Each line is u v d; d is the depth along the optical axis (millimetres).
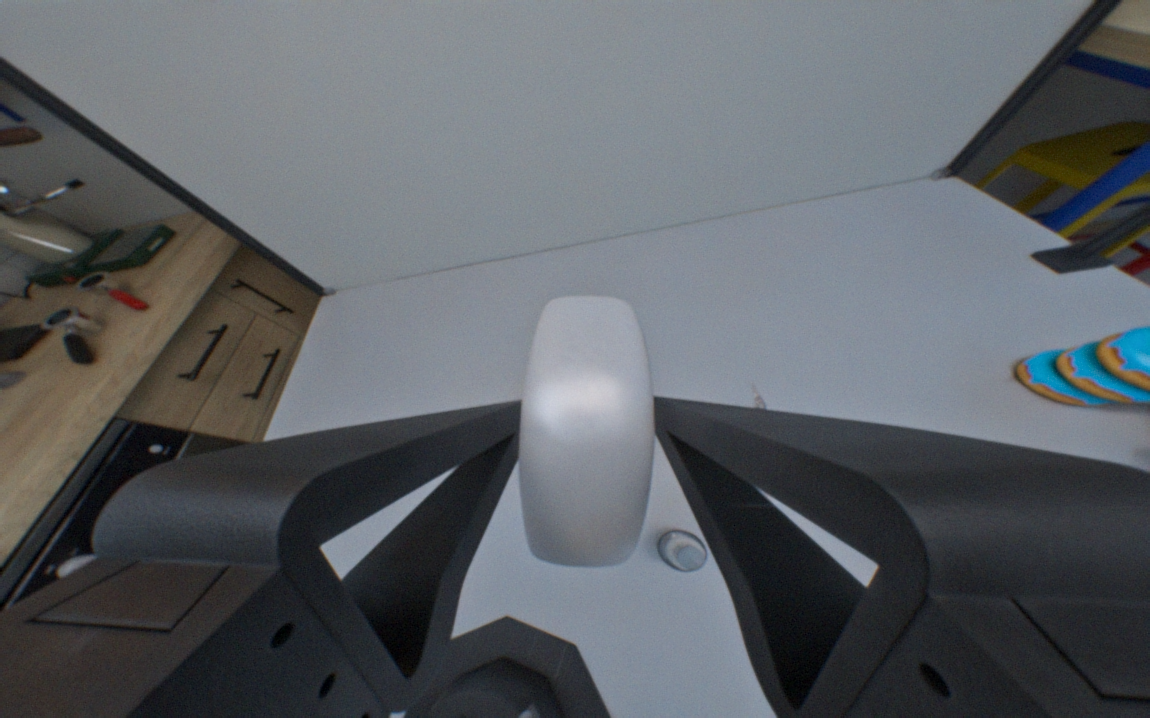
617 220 727
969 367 465
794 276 611
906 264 580
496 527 462
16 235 753
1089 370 377
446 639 57
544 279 734
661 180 648
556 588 409
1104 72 555
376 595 56
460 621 408
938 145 629
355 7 404
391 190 622
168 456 701
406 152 562
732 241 691
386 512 503
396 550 61
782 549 55
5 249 928
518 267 774
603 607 390
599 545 88
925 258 580
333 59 446
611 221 729
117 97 464
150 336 697
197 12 397
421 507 69
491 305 718
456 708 305
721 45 466
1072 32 480
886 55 492
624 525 84
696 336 577
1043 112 932
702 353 556
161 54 428
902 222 635
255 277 991
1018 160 780
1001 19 465
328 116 505
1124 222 458
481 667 366
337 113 502
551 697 339
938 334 499
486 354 643
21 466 534
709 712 328
